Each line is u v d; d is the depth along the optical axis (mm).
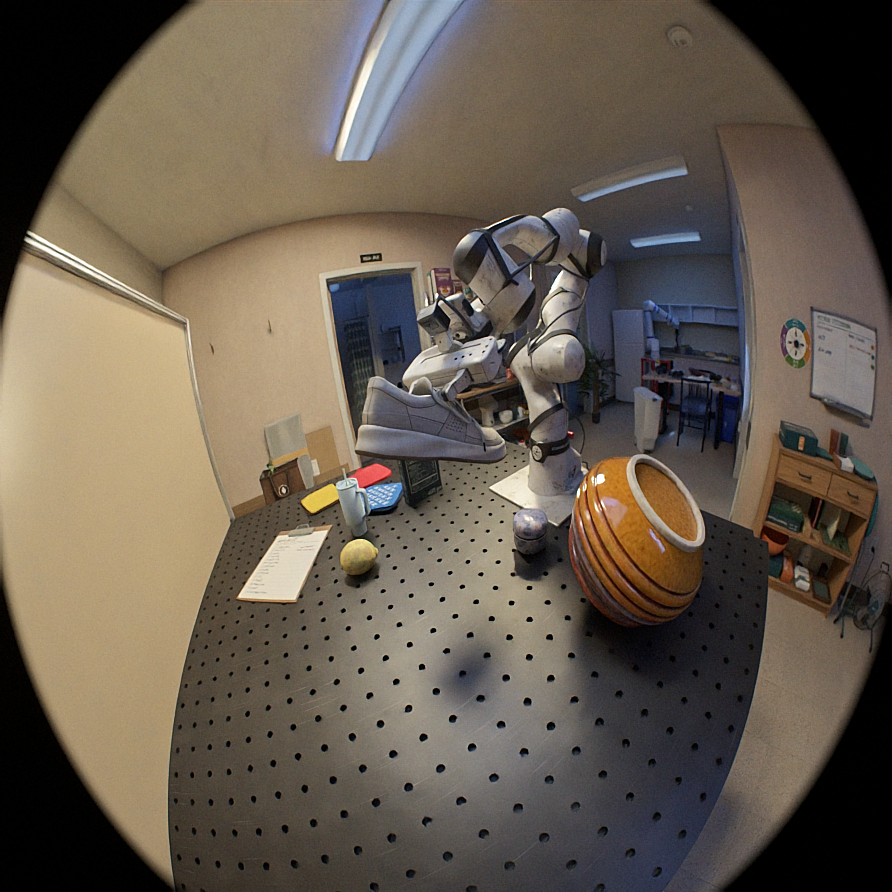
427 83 692
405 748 253
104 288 165
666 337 3849
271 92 425
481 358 380
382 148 1161
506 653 372
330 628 456
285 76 382
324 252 1867
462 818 161
